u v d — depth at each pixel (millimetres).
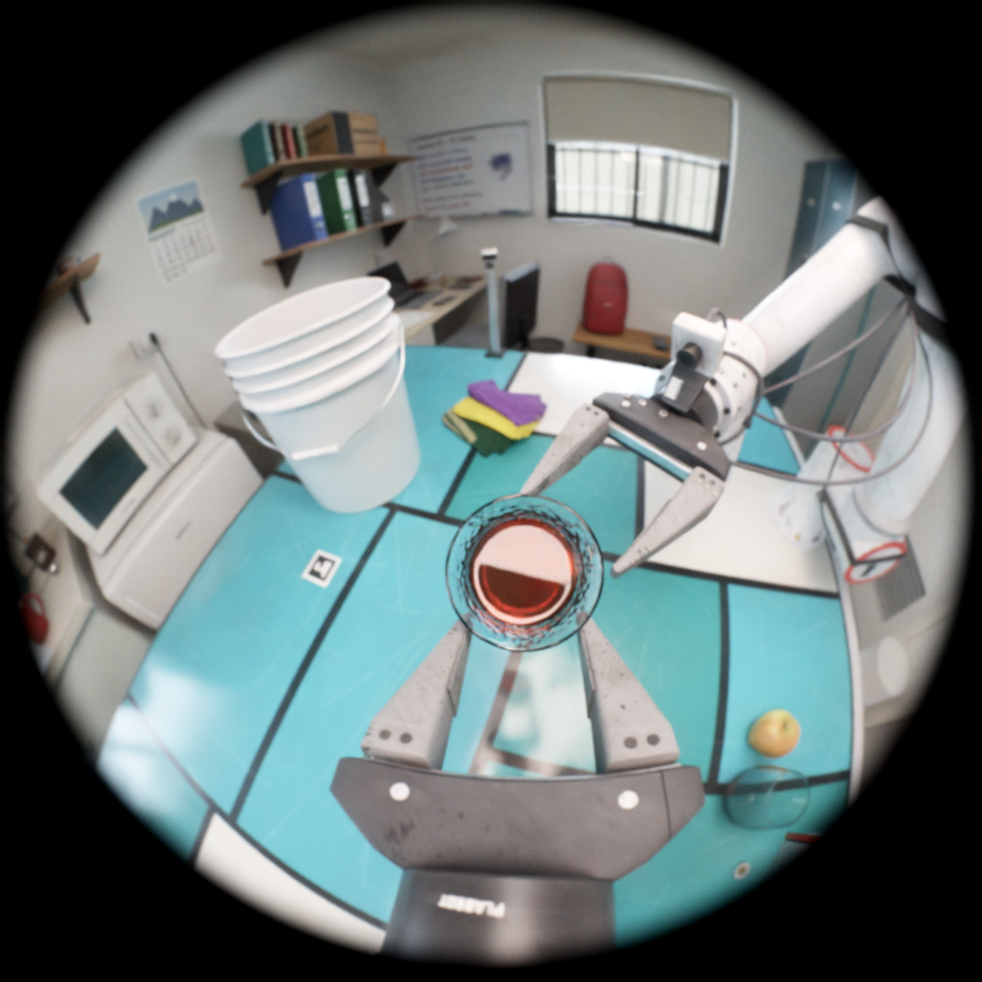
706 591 444
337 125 812
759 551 474
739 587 437
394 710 104
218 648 419
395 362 509
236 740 316
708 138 885
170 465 648
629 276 1702
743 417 277
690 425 213
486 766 317
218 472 693
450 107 1178
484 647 429
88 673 321
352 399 447
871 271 157
